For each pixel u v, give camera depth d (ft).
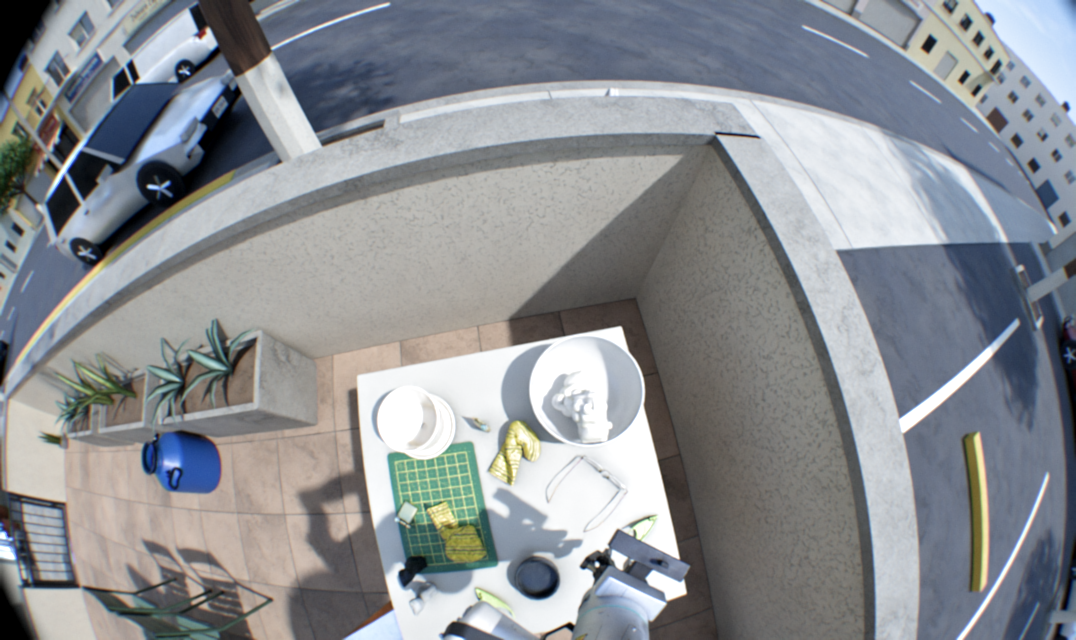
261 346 3.623
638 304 5.748
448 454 2.495
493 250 3.739
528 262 4.131
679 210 3.707
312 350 4.831
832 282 2.134
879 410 1.808
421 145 2.348
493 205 3.069
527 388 2.720
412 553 2.202
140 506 3.414
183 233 2.026
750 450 3.116
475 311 5.019
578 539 2.343
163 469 2.904
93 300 1.676
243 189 2.199
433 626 2.006
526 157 2.613
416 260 3.542
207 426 3.599
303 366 4.633
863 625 1.397
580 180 3.002
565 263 4.336
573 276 4.695
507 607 2.078
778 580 2.597
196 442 3.802
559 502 2.435
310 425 4.647
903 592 1.316
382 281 3.718
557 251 4.044
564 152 2.644
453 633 0.968
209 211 2.115
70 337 1.594
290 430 4.662
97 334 2.013
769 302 2.562
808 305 2.069
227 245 2.284
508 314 5.370
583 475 2.514
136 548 2.950
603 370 2.703
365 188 2.424
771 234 2.298
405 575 1.856
